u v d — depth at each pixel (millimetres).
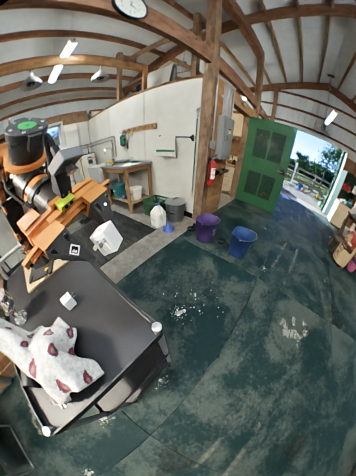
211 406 751
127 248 1841
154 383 865
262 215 2748
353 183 2140
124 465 360
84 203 188
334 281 1564
